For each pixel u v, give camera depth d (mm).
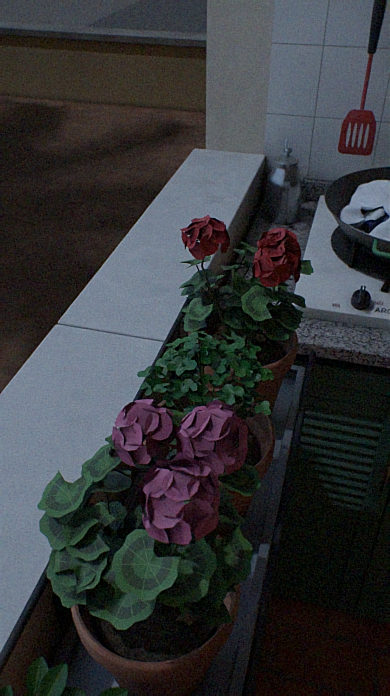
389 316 1067
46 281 2935
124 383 813
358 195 1225
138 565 427
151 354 863
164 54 4897
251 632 648
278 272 719
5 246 3219
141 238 1147
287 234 808
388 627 1567
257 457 723
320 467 1277
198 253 739
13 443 727
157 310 953
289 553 1492
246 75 1404
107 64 5070
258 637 610
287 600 1624
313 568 1495
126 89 5151
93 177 3974
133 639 547
